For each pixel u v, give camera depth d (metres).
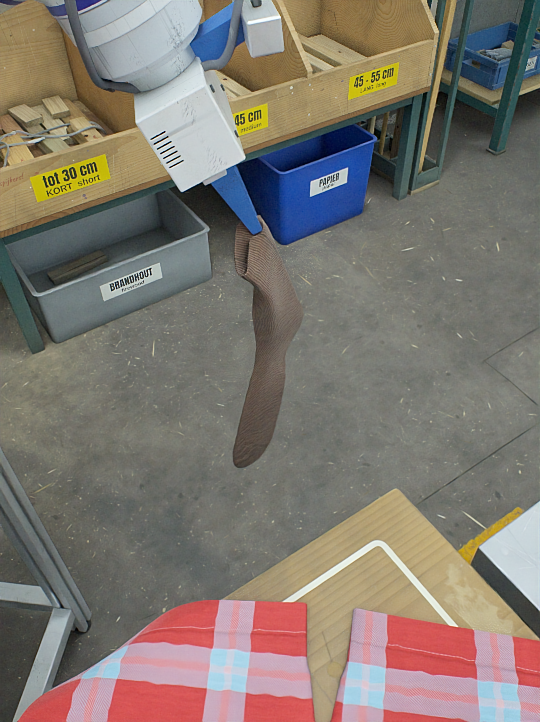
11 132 1.862
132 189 1.757
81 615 1.310
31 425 1.748
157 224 2.363
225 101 0.546
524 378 1.844
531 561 0.506
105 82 0.485
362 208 2.403
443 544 0.517
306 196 2.188
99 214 2.200
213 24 0.484
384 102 2.095
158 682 0.442
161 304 2.083
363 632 0.465
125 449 1.689
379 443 1.692
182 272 2.071
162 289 2.067
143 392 1.825
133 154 1.694
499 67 2.605
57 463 1.661
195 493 1.595
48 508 1.570
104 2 0.423
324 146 2.466
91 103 2.026
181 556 1.480
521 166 2.646
